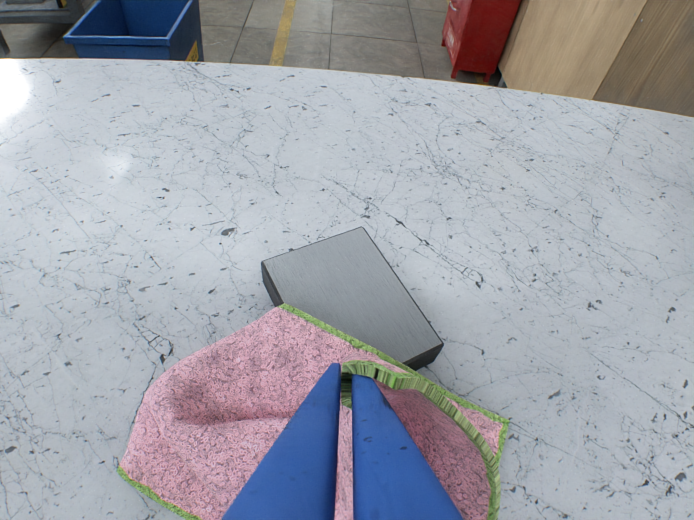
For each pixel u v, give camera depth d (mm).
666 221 443
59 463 251
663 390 323
